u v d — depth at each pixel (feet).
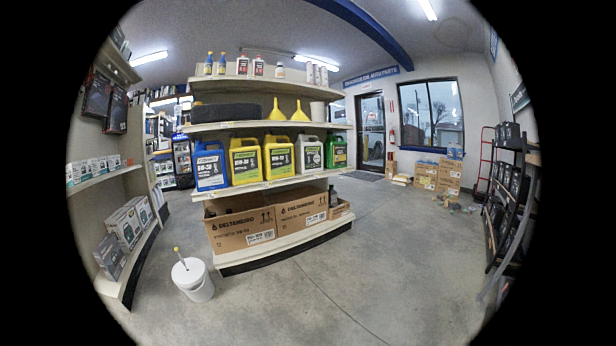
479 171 3.918
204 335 0.938
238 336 1.149
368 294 1.988
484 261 1.142
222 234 2.557
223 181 2.426
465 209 3.501
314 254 3.388
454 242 2.436
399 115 9.050
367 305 1.745
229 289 2.146
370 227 4.330
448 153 5.468
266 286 2.373
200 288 1.620
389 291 1.913
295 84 2.949
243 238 2.813
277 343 1.142
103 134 1.290
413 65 6.620
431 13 1.743
